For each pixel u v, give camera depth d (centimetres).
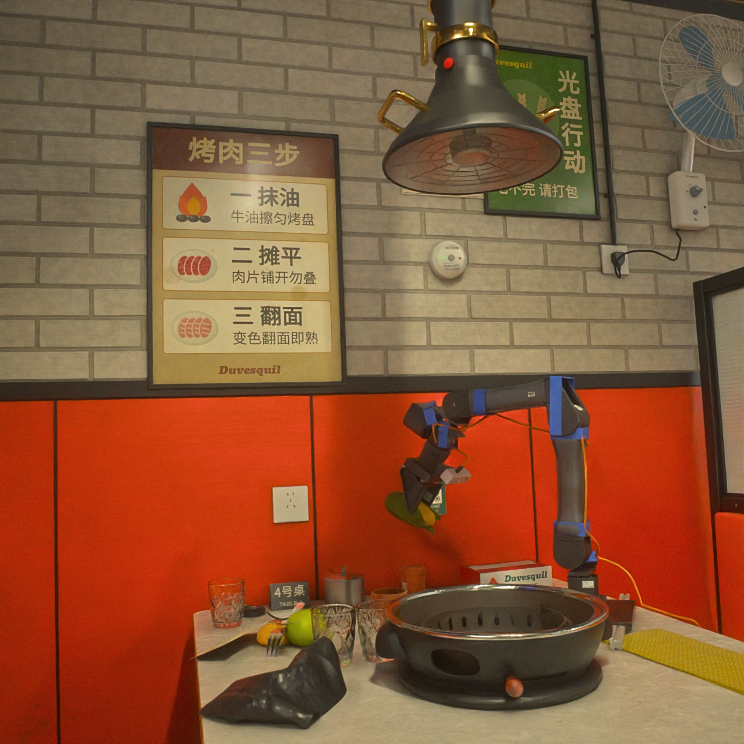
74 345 167.1
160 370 171.1
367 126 192.2
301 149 185.9
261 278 179.7
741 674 106.1
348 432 182.1
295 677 101.1
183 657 166.3
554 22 211.3
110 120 174.4
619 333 205.8
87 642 161.3
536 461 194.9
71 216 169.8
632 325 207.2
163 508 168.6
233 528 172.3
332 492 179.5
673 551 203.3
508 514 191.2
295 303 181.4
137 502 167.2
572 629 98.6
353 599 160.6
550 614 119.0
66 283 168.0
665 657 116.3
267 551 173.9
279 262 181.4
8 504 159.9
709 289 202.6
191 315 174.3
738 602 186.7
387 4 197.2
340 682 107.0
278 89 186.5
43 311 166.0
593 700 99.7
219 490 172.4
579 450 142.1
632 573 199.2
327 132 188.8
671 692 101.0
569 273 203.5
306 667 103.5
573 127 208.3
